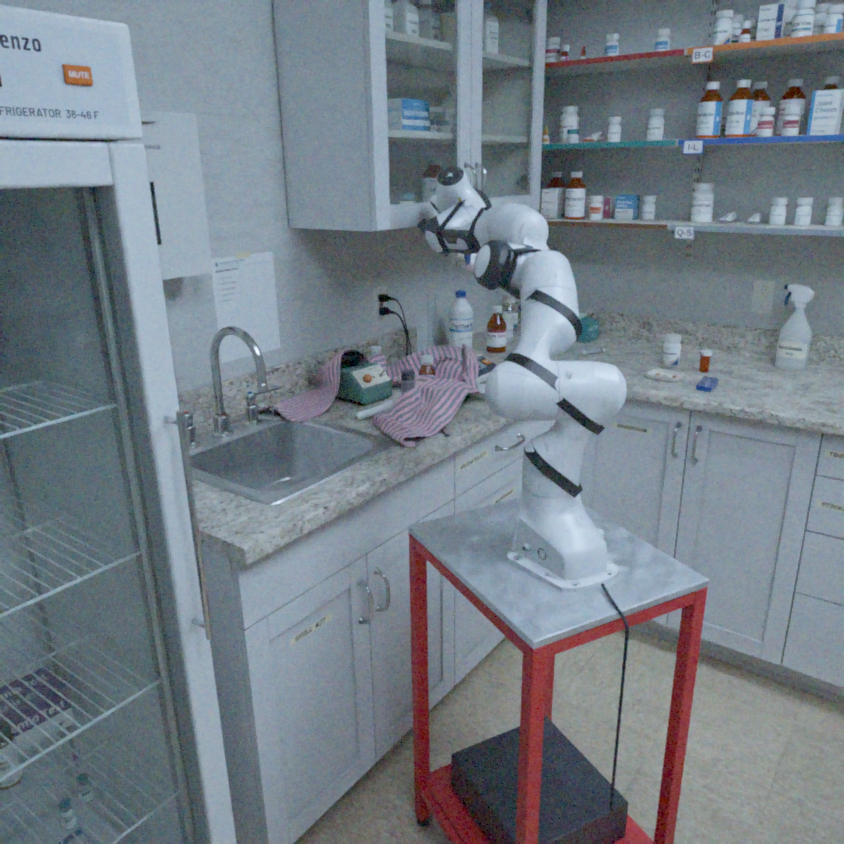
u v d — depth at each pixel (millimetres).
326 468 1931
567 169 2801
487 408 2048
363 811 1865
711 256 2576
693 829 1801
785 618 2157
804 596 2106
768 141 2153
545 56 2644
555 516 1357
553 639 1196
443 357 2258
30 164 886
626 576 1357
